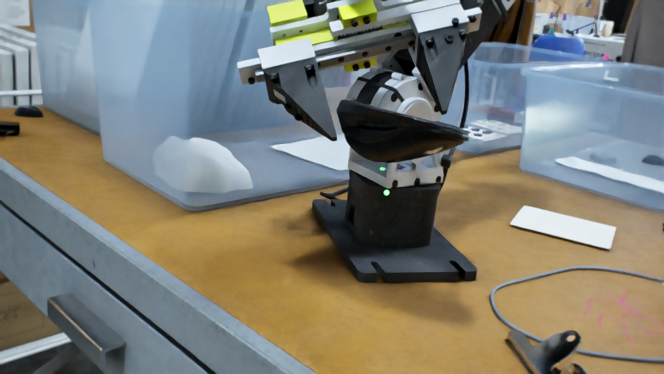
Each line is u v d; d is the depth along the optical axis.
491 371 0.507
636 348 0.566
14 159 0.881
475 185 0.996
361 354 0.511
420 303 0.604
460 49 0.515
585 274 0.710
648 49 2.862
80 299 0.727
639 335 0.589
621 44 4.244
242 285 0.601
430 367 0.503
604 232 0.837
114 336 0.667
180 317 0.572
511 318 0.595
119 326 0.667
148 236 0.684
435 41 0.516
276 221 0.764
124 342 0.660
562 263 0.734
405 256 0.678
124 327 0.659
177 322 0.577
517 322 0.588
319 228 0.757
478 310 0.603
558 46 3.907
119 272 0.643
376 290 0.620
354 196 0.725
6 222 0.862
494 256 0.732
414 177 0.687
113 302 0.670
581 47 4.027
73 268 0.729
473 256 0.726
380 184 0.683
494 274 0.685
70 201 0.756
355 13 0.515
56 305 0.714
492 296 0.627
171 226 0.716
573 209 0.932
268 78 0.508
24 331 1.672
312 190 0.889
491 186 1.000
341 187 0.916
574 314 0.616
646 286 0.697
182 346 0.596
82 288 0.719
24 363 1.956
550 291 0.659
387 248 0.693
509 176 1.068
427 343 0.537
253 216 0.772
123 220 0.718
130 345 0.655
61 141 0.987
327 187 0.909
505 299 0.631
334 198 0.838
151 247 0.659
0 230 0.882
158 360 0.618
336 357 0.503
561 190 1.020
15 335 1.657
